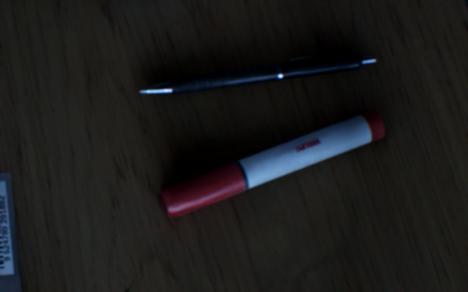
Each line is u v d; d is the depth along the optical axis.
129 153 0.748
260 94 0.758
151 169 0.746
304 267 0.732
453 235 0.738
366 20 0.770
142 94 0.757
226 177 0.726
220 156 0.748
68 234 0.736
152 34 0.766
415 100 0.758
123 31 0.766
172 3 0.771
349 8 0.771
